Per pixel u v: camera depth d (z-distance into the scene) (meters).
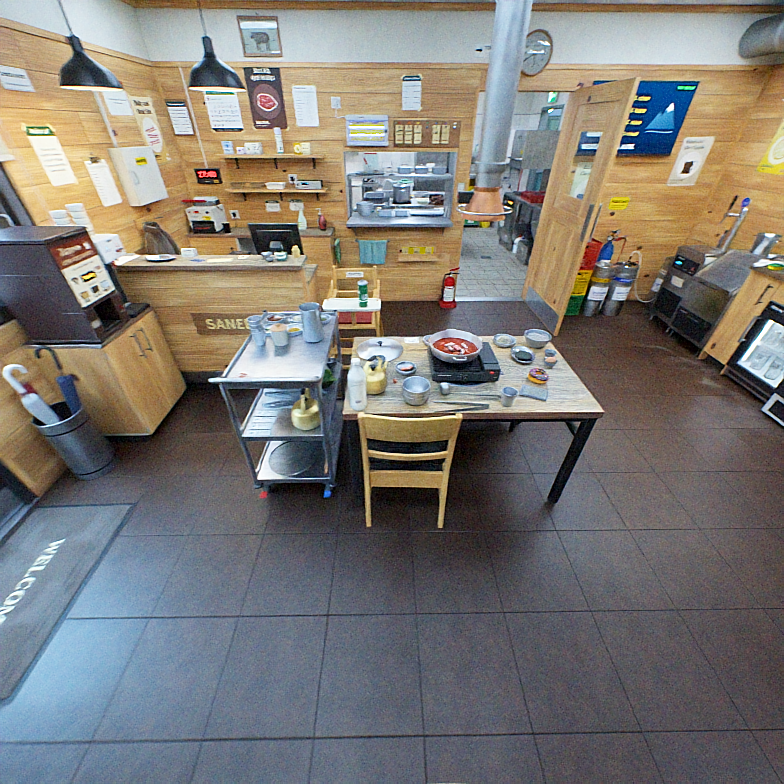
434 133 3.396
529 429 2.559
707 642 1.498
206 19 2.936
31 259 1.690
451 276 4.152
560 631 1.529
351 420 1.624
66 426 1.951
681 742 1.253
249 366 1.678
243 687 1.373
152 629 1.530
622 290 3.917
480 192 1.357
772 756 1.226
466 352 1.789
